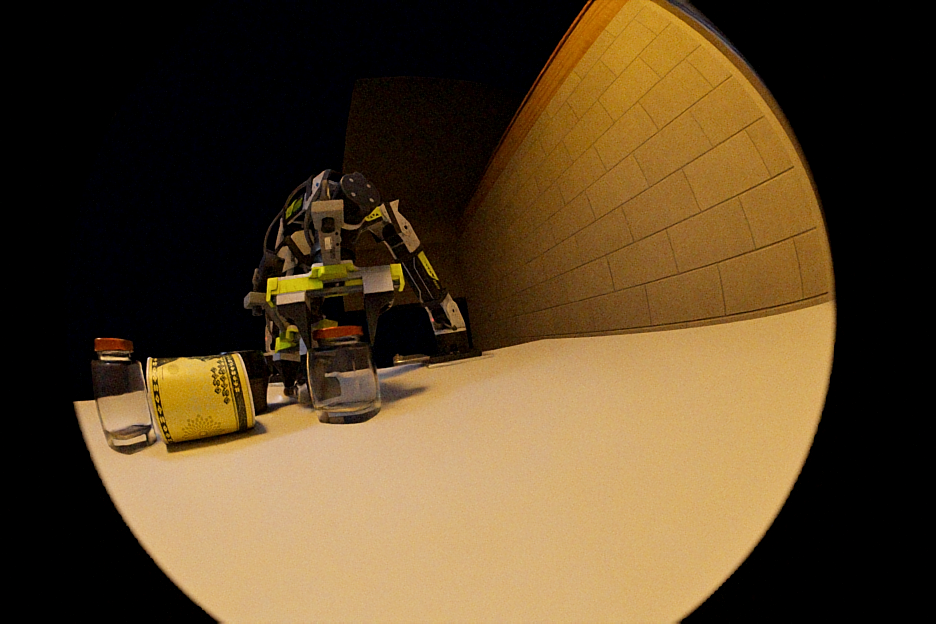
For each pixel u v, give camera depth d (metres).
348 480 0.110
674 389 0.129
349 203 0.258
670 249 0.707
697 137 0.388
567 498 0.072
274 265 0.288
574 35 0.648
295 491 0.090
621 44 0.428
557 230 1.471
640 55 0.386
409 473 0.119
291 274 0.319
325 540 0.057
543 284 1.735
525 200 1.769
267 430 0.186
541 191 1.544
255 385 0.240
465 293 3.703
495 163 2.151
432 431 0.185
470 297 3.492
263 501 0.073
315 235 0.296
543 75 1.096
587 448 0.107
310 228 0.301
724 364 0.114
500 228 2.282
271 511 0.067
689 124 0.392
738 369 0.090
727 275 0.446
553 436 0.135
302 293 0.255
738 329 0.167
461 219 3.471
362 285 0.301
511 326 2.345
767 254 0.241
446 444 0.156
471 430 0.176
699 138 0.381
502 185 2.078
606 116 0.798
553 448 0.120
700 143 0.389
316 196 0.246
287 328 0.303
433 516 0.078
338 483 0.106
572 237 1.342
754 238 0.290
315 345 0.277
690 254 0.610
